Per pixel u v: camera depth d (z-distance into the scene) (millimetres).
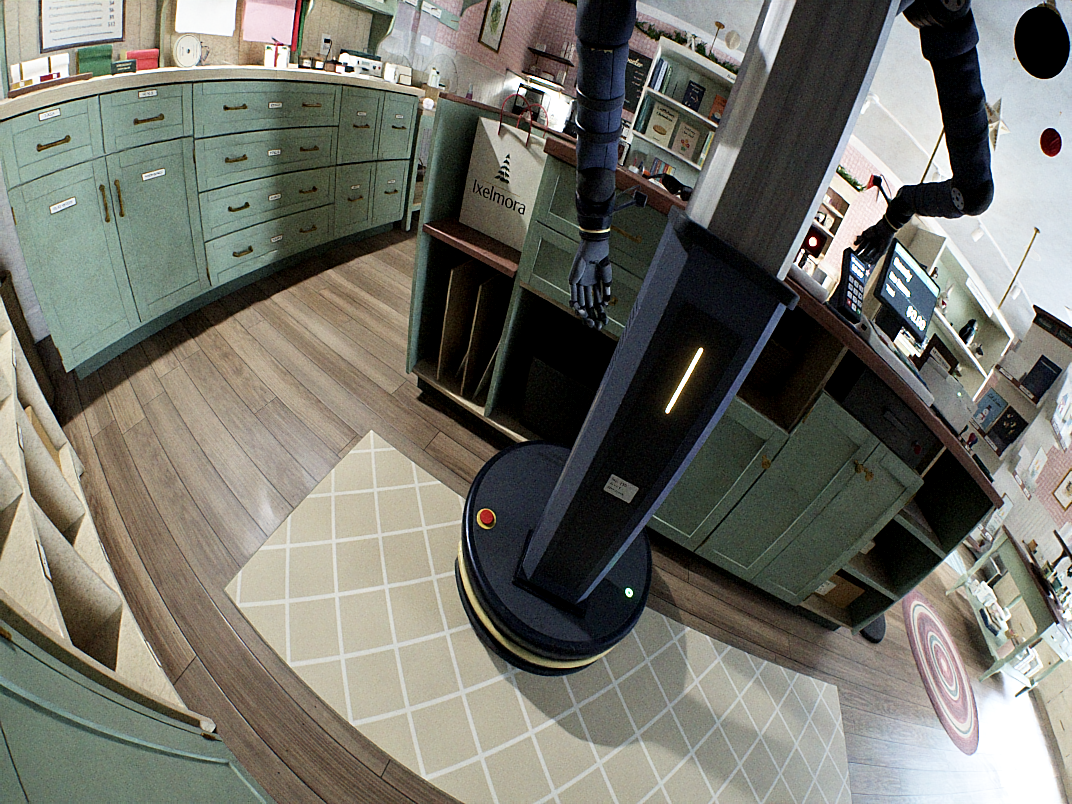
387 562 824
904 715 821
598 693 769
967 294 1495
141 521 520
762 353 871
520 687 726
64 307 443
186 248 893
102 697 119
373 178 1822
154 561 492
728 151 277
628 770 637
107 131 421
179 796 138
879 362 618
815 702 853
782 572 1016
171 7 587
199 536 604
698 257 312
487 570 665
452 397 1220
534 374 1103
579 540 550
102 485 485
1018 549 1041
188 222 862
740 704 820
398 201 2152
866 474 732
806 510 880
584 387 1061
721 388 365
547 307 1463
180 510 610
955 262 1343
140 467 594
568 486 519
